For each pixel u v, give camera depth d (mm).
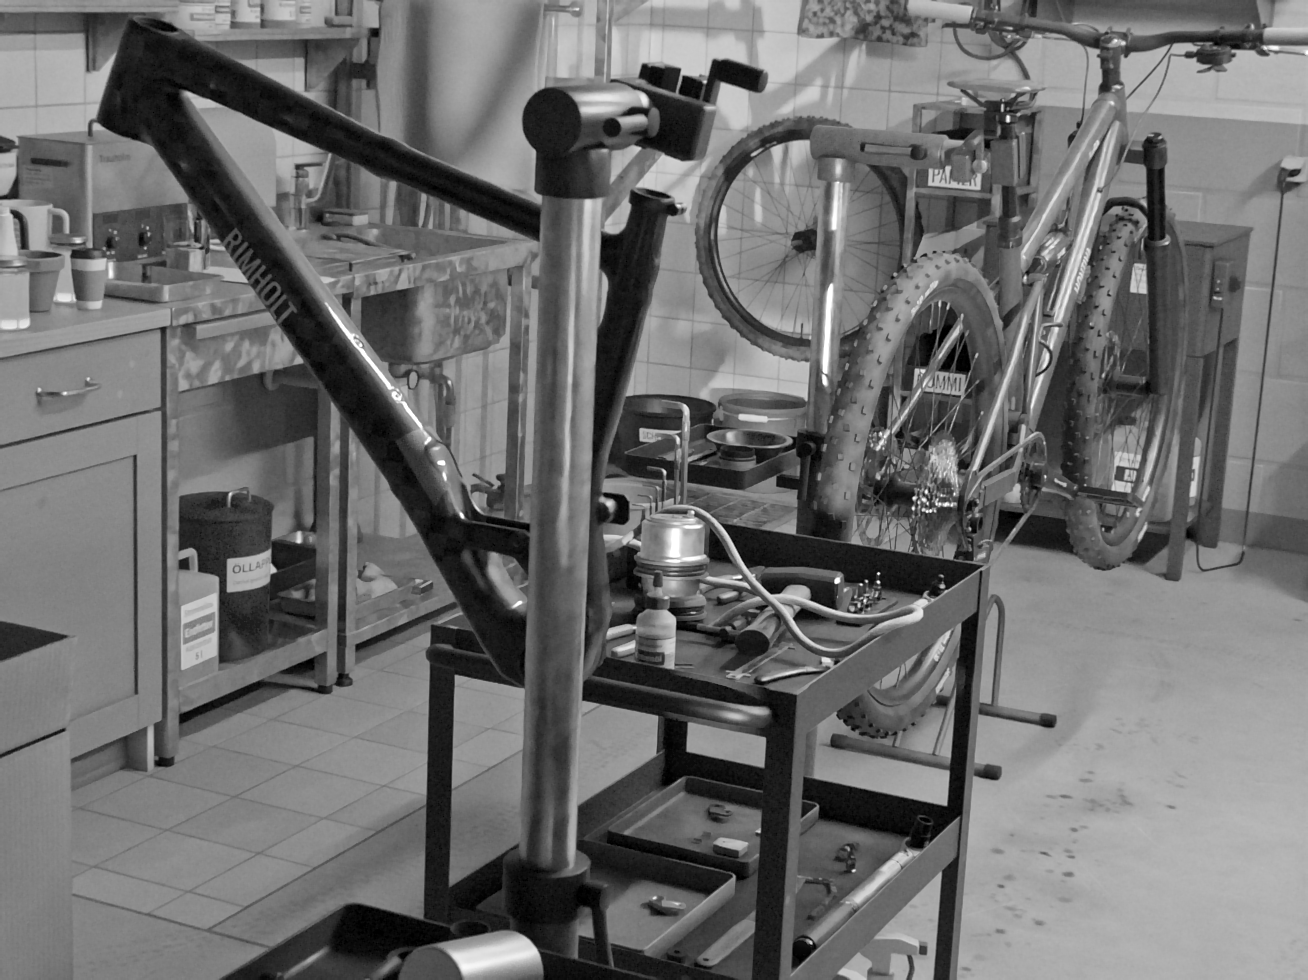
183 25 4912
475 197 2093
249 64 5336
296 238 5084
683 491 2991
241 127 5017
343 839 4140
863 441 3150
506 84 5364
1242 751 4844
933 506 3410
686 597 2753
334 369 2182
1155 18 6459
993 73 6693
